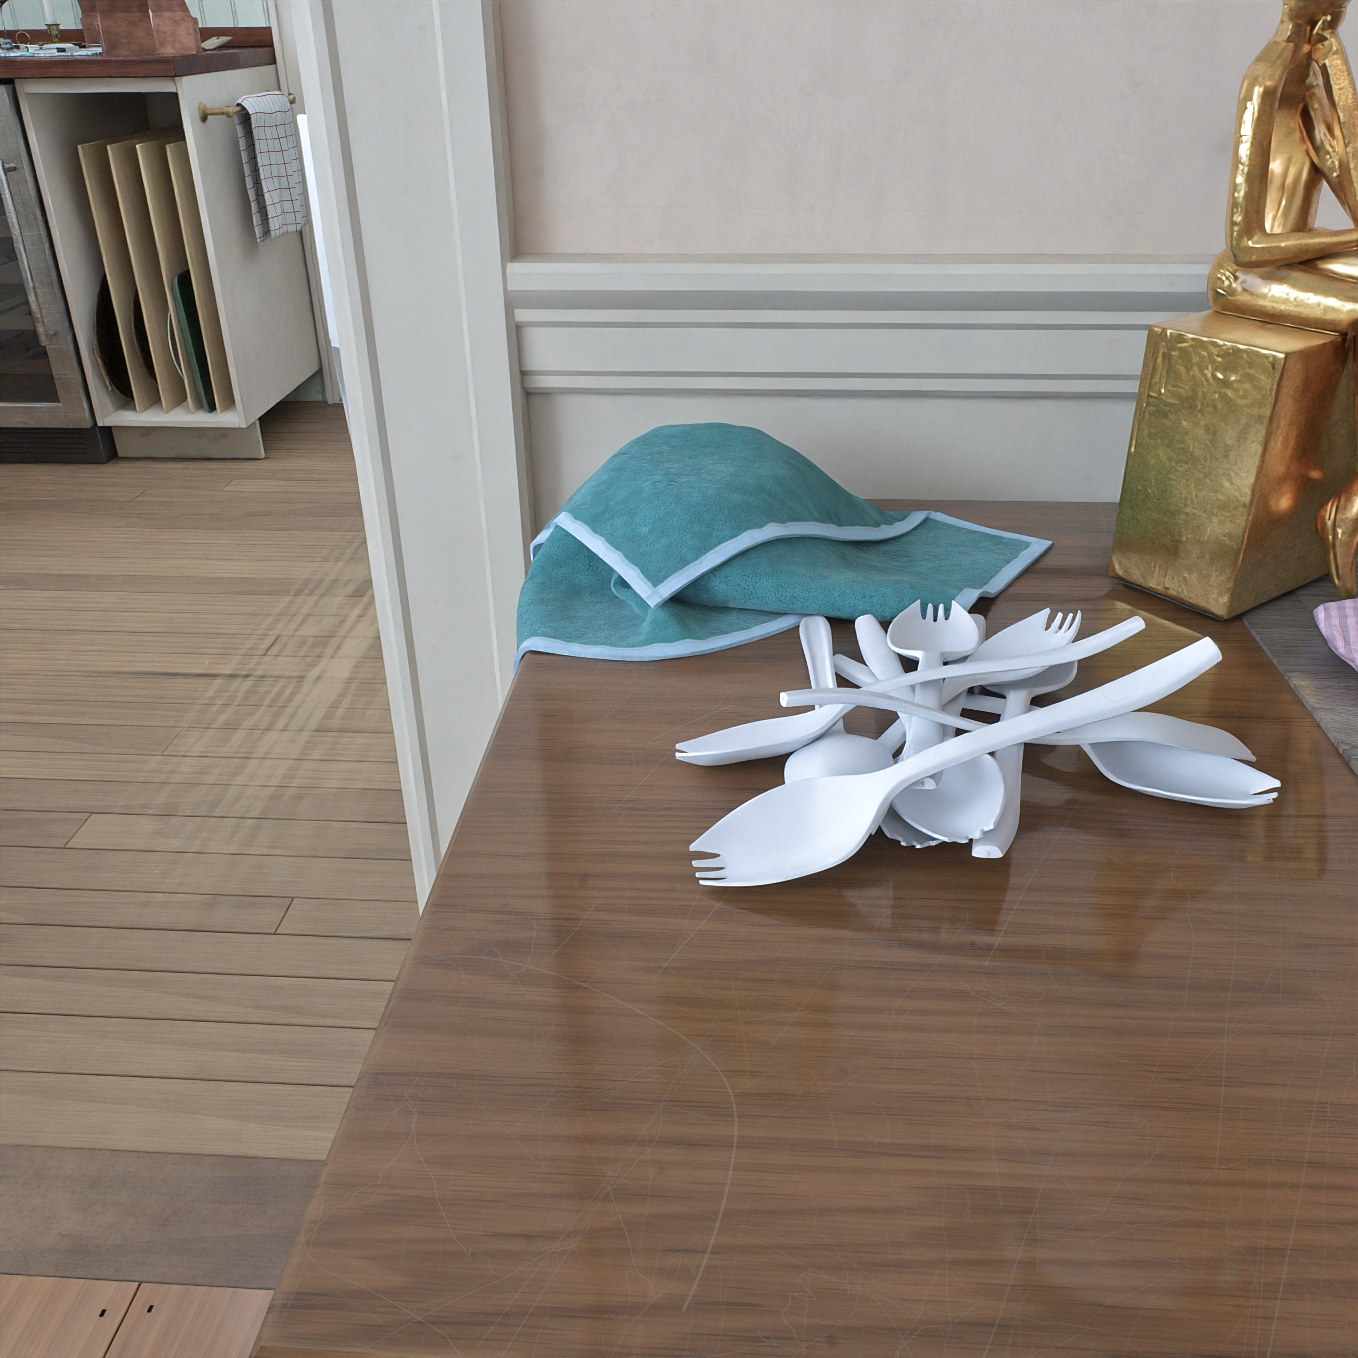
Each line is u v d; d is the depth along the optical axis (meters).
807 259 0.607
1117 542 0.545
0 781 1.843
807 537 0.548
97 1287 1.113
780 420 0.664
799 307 0.614
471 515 0.688
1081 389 0.634
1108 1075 0.304
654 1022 0.321
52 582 2.479
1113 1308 0.250
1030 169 0.596
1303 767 0.423
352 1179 0.280
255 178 2.964
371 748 1.913
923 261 0.599
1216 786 0.406
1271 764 0.425
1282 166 0.489
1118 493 0.670
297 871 1.644
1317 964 0.338
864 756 0.399
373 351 0.649
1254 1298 0.252
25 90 2.699
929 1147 0.286
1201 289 0.588
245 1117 1.281
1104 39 0.567
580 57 0.586
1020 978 0.334
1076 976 0.335
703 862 0.377
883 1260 0.260
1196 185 0.594
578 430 0.674
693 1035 0.317
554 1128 0.292
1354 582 0.508
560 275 0.606
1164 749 0.423
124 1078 1.330
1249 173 0.484
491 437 0.658
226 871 1.645
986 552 0.584
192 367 3.030
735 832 0.381
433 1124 0.293
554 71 0.590
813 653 0.487
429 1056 0.312
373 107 0.592
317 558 2.571
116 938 1.530
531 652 0.505
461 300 0.630
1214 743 0.407
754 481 0.547
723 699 0.469
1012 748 0.406
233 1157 1.237
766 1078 0.304
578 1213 0.271
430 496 0.686
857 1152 0.285
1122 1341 0.244
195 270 2.924
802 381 0.643
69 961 1.494
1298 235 0.485
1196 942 0.346
